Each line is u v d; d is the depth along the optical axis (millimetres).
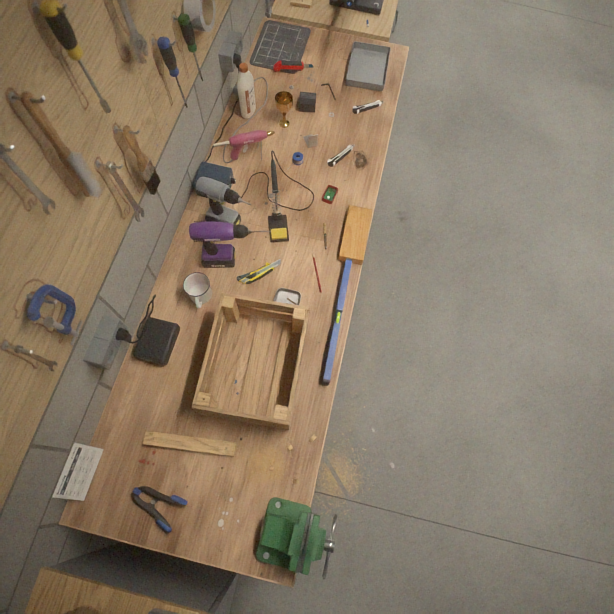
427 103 3079
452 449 2237
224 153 1732
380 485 2159
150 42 1098
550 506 2160
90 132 948
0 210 753
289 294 1520
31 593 1175
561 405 2345
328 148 1764
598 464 2242
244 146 1749
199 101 1540
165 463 1310
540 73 3241
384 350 2410
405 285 2560
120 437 1331
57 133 794
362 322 2464
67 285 996
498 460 2228
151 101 1174
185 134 1488
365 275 2571
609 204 2837
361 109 1826
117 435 1332
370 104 1843
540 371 2408
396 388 2337
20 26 695
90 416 1290
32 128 780
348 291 1540
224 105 1802
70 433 1199
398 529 2092
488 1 3514
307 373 1428
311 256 1584
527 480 2199
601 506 2169
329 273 1562
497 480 2193
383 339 2433
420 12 3423
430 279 2581
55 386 1077
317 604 1967
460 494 2161
